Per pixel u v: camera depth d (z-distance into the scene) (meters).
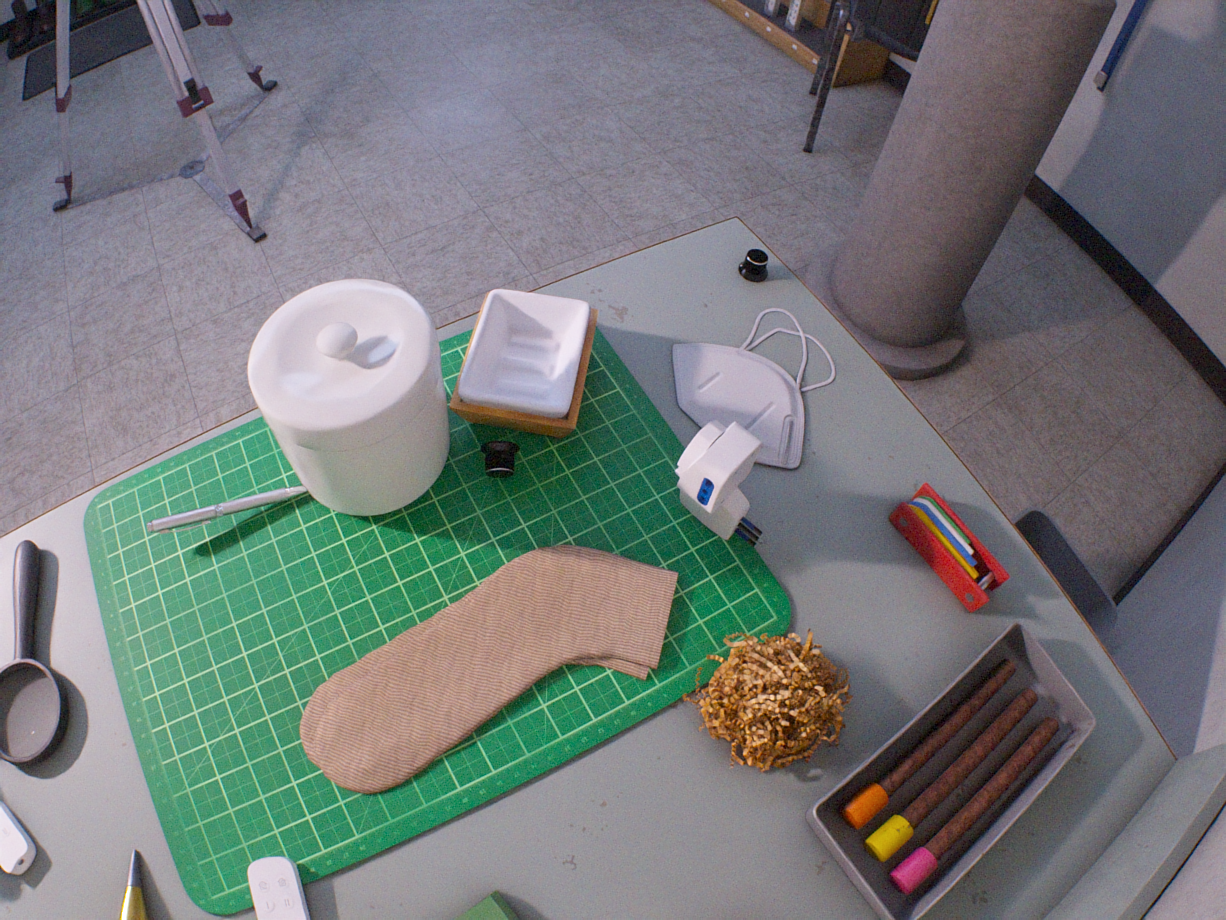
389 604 0.524
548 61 2.502
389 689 0.485
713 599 0.539
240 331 1.789
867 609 0.542
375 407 0.451
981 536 0.579
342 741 0.465
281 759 0.461
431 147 2.197
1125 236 2.012
